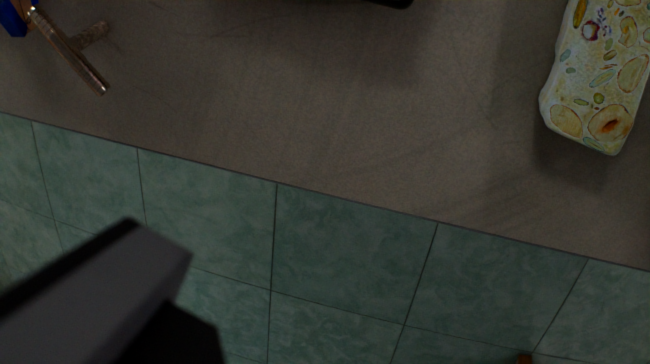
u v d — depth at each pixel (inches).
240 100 11.05
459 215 11.31
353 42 9.72
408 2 8.23
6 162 60.68
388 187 11.36
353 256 53.85
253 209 53.62
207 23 10.20
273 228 54.42
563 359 55.44
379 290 55.73
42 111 12.73
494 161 10.36
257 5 9.74
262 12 9.80
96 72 9.91
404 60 9.67
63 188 60.04
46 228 65.89
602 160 9.68
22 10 10.31
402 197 11.42
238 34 10.19
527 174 10.33
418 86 9.90
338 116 10.70
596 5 7.56
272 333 64.77
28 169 60.07
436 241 50.15
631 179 9.71
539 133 9.76
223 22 10.11
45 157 57.87
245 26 10.05
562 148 9.79
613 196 10.05
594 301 49.54
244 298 62.13
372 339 60.69
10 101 12.86
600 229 10.57
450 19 9.00
